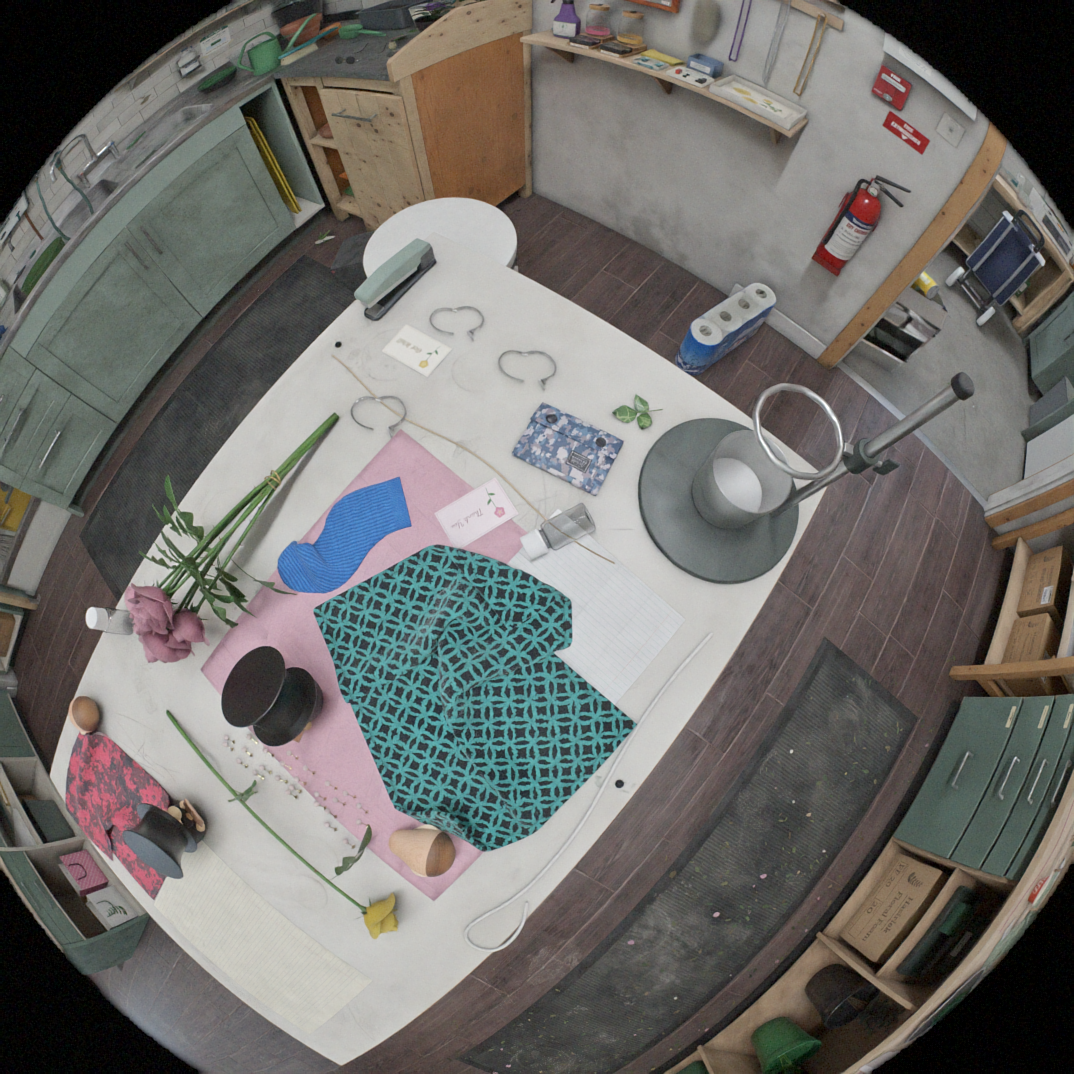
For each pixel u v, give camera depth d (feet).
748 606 1.919
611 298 5.569
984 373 5.541
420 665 1.858
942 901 2.532
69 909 2.818
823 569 4.869
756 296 4.883
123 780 1.711
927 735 4.436
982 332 5.750
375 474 2.036
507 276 2.260
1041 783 2.147
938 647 4.659
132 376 4.703
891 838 3.879
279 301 5.614
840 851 4.186
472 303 2.223
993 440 5.273
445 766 1.777
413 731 1.805
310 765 1.780
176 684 1.837
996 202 4.597
